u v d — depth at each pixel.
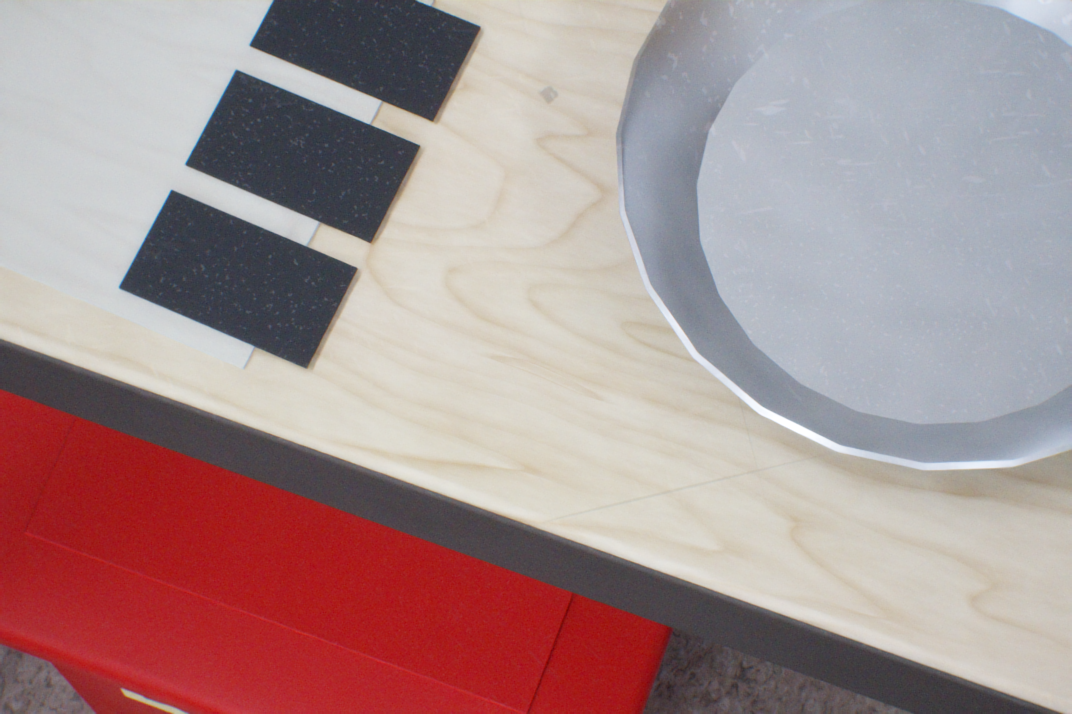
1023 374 0.515
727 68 0.533
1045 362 0.516
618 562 0.508
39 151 0.533
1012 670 0.498
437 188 0.530
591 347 0.519
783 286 0.521
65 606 1.065
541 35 0.540
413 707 1.051
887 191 0.527
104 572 1.069
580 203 0.529
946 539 0.507
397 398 0.516
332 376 0.518
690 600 0.511
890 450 0.494
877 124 0.532
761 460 0.512
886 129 0.531
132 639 1.060
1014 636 0.501
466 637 1.058
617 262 0.525
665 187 0.519
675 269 0.512
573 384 0.517
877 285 0.521
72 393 0.532
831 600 0.503
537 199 0.529
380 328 0.521
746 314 0.519
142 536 1.072
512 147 0.533
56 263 0.525
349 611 1.062
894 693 0.516
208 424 0.520
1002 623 0.501
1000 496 0.509
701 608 0.513
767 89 0.534
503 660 1.055
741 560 0.506
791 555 0.506
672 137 0.523
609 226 0.527
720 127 0.532
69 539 1.072
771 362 0.515
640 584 0.513
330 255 0.526
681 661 1.268
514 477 0.511
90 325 0.521
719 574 0.505
